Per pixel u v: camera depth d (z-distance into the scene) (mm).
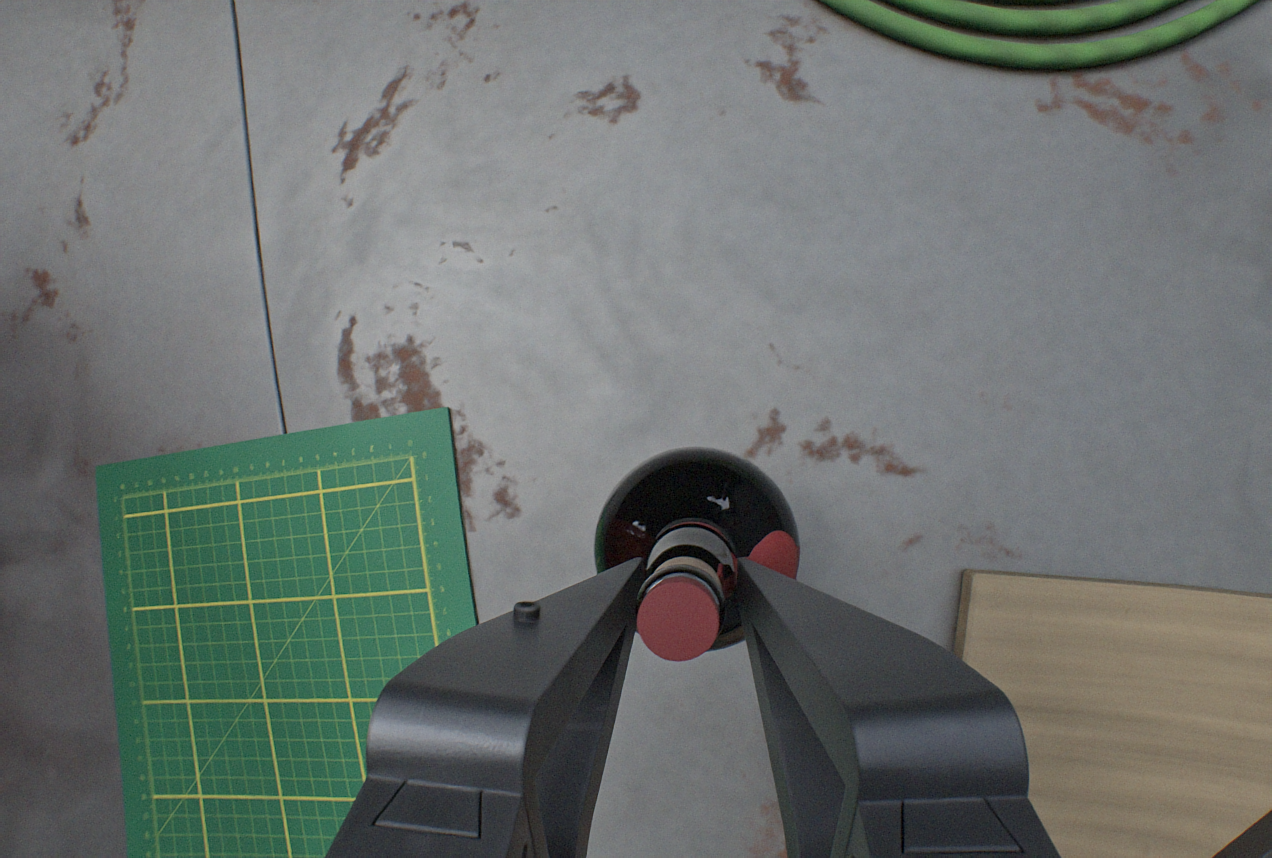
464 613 264
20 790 297
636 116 272
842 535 246
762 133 263
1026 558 234
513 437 269
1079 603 218
